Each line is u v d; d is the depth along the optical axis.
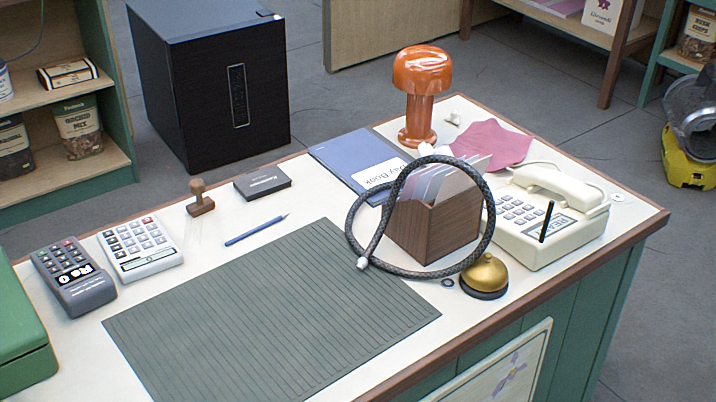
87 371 1.029
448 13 4.031
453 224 1.207
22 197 2.648
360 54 3.772
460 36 4.115
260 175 1.405
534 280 1.199
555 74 3.783
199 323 1.102
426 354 1.066
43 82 2.545
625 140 3.260
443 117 1.631
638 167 3.083
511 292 1.175
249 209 1.342
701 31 3.176
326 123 3.336
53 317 1.113
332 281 1.183
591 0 3.446
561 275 1.210
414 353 1.066
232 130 2.958
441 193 1.135
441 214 1.169
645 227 1.319
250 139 3.036
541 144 1.545
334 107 3.459
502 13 4.325
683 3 3.433
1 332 0.971
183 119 2.798
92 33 2.641
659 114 3.458
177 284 1.177
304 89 3.601
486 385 1.254
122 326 1.096
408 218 1.203
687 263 2.585
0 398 0.980
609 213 1.263
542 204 1.294
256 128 3.023
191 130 2.845
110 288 1.119
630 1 3.146
